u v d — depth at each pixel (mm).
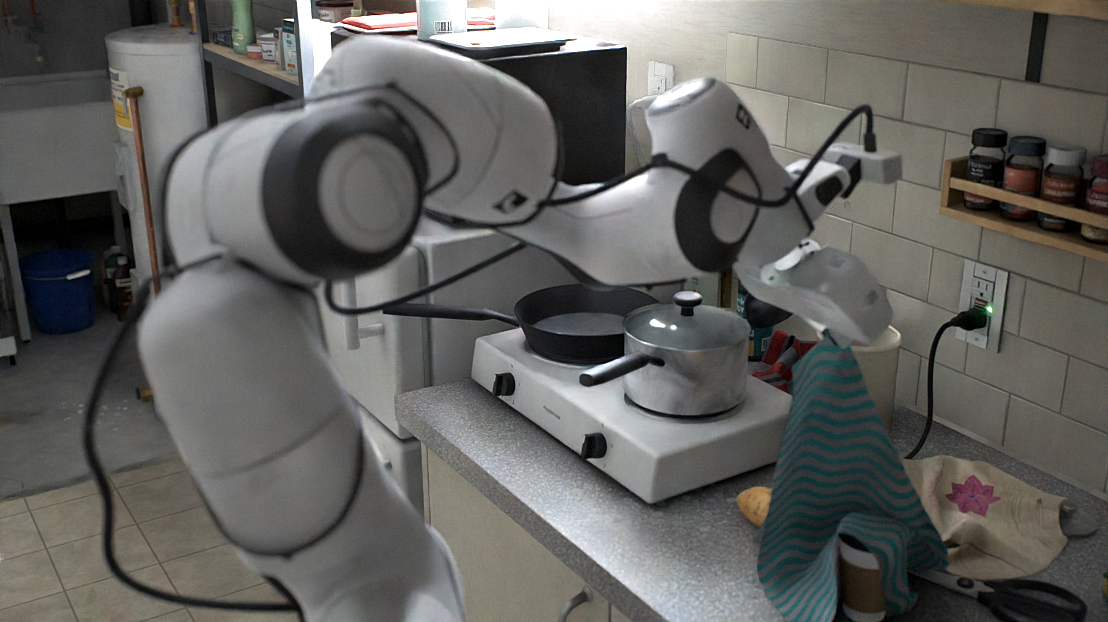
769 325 1562
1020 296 1541
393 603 810
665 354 1497
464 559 1780
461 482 1736
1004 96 1504
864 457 1257
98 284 5039
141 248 3572
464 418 1713
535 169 865
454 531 1792
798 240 1100
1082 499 1488
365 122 712
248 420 720
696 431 1502
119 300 4579
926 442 1636
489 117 829
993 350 1588
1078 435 1507
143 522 3213
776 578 1318
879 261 1738
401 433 1874
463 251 1833
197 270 745
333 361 2066
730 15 1920
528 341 1745
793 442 1239
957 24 1552
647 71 2135
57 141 4244
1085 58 1408
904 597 1229
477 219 902
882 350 1587
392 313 1685
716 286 1924
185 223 768
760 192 1041
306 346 748
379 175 703
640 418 1538
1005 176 1464
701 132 1027
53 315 4457
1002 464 1576
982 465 1526
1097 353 1462
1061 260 1480
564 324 1811
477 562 1742
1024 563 1345
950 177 1517
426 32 1952
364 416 1995
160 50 3302
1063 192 1402
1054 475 1545
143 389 3757
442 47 1903
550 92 1863
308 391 739
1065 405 1515
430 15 1939
